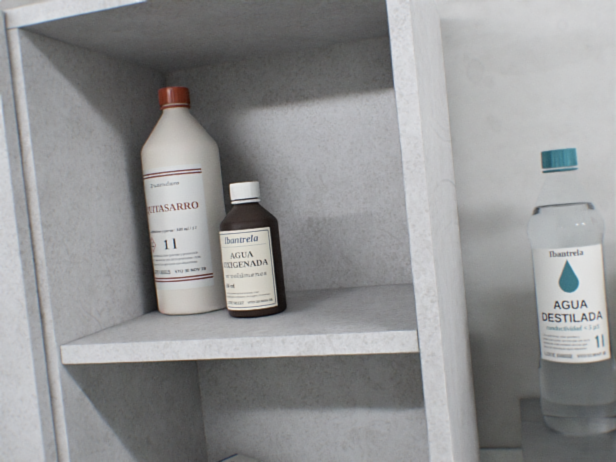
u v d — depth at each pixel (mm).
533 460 630
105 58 752
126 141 779
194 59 822
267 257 675
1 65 609
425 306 533
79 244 679
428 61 620
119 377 726
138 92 815
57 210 650
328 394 854
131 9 599
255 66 849
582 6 764
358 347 555
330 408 854
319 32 752
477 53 799
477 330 822
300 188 844
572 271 664
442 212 625
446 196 679
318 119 831
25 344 616
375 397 837
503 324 813
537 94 784
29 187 626
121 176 763
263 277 673
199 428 892
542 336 692
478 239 814
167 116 752
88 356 627
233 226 672
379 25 748
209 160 746
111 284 726
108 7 591
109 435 700
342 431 852
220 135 869
